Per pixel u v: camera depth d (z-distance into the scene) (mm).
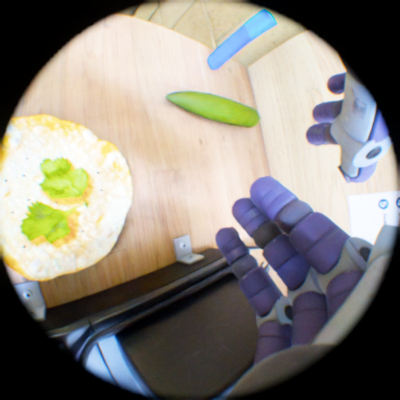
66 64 150
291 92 302
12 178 119
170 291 140
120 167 171
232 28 395
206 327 106
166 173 211
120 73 187
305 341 50
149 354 88
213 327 104
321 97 266
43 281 127
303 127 298
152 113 208
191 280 154
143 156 196
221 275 164
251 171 321
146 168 196
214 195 257
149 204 194
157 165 205
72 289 140
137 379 81
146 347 94
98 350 101
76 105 156
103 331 100
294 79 293
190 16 493
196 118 251
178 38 247
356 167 70
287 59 294
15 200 119
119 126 182
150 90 209
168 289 140
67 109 151
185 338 98
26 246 120
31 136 127
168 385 67
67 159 143
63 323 103
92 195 157
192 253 216
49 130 135
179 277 160
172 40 239
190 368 76
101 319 107
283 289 353
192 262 190
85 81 162
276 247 78
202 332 101
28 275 114
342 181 263
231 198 279
